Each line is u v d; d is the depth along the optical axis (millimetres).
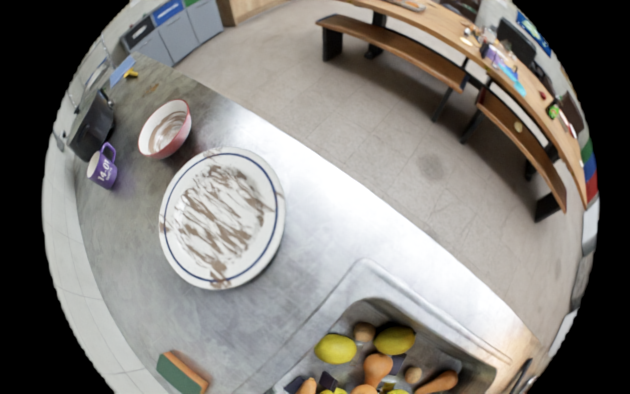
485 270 1188
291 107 1583
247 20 2192
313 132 1506
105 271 343
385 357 410
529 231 1248
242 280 332
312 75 1698
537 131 1608
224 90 1684
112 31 669
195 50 2011
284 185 403
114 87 607
